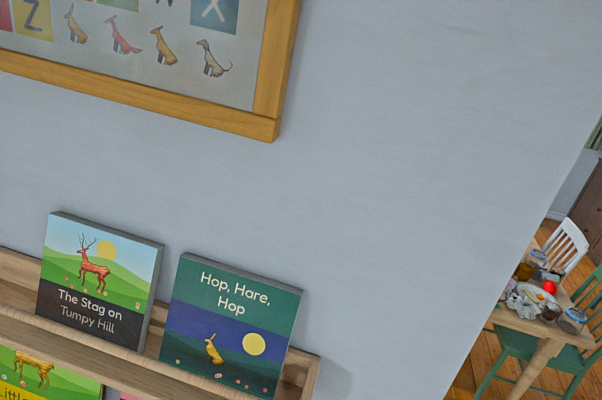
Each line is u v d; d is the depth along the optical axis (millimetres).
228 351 488
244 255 478
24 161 506
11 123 485
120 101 408
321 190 417
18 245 576
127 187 481
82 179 494
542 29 311
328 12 344
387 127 372
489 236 391
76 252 509
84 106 448
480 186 373
